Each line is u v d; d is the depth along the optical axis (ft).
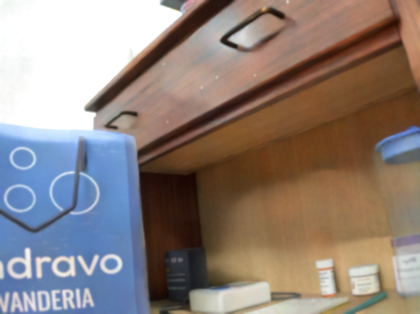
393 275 2.211
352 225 2.491
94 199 1.848
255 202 3.218
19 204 1.615
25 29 4.516
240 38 1.849
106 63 4.434
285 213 2.957
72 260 1.696
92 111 3.381
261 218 3.148
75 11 5.093
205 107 2.017
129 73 2.767
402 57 1.664
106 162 1.933
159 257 3.369
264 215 3.126
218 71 1.960
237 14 1.882
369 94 2.110
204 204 3.745
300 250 2.808
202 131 2.127
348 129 2.586
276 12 1.595
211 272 3.574
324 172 2.712
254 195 3.235
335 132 2.668
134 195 1.988
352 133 2.558
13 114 4.178
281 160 3.039
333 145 2.672
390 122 2.339
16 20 4.451
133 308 1.804
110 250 1.821
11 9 4.429
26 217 1.618
